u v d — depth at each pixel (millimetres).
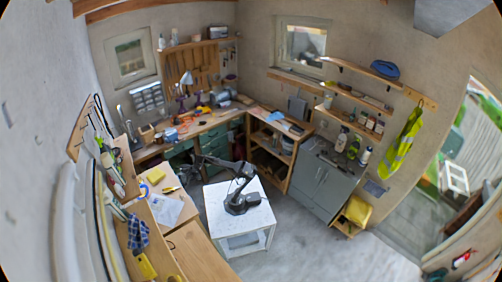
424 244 1229
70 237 158
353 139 1470
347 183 1325
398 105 998
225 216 1174
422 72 728
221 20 1844
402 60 825
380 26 831
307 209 1995
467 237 456
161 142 1569
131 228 506
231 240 1470
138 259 405
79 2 414
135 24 1214
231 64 2320
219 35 1803
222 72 2292
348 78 1267
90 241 250
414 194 1937
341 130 1543
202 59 1964
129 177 725
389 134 1149
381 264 1255
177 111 2117
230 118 1993
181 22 1544
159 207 1035
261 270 1423
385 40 860
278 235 1740
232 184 1412
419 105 844
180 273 424
